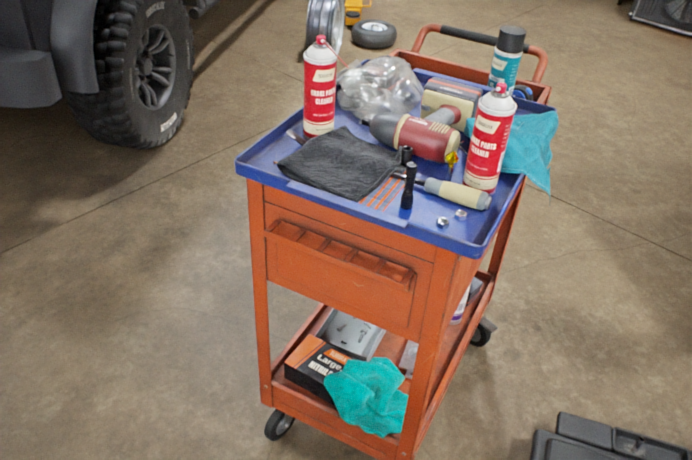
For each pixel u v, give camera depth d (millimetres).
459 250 1017
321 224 1197
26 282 2245
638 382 2029
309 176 1146
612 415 1919
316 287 1307
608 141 3346
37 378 1912
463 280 1281
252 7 4754
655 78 4090
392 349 1781
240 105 3441
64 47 2236
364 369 1603
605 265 2504
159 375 1950
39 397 1857
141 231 2516
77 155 2945
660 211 2836
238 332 2112
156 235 2501
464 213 1097
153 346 2042
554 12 5076
